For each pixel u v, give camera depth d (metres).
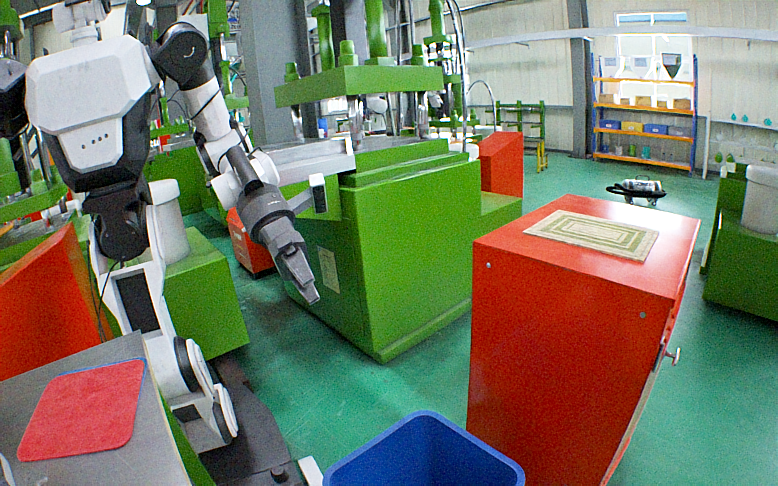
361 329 1.650
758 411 0.901
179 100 6.284
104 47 0.519
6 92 0.442
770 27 3.118
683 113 4.917
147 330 0.740
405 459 0.753
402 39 9.380
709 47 4.112
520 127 7.480
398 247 1.594
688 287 1.864
